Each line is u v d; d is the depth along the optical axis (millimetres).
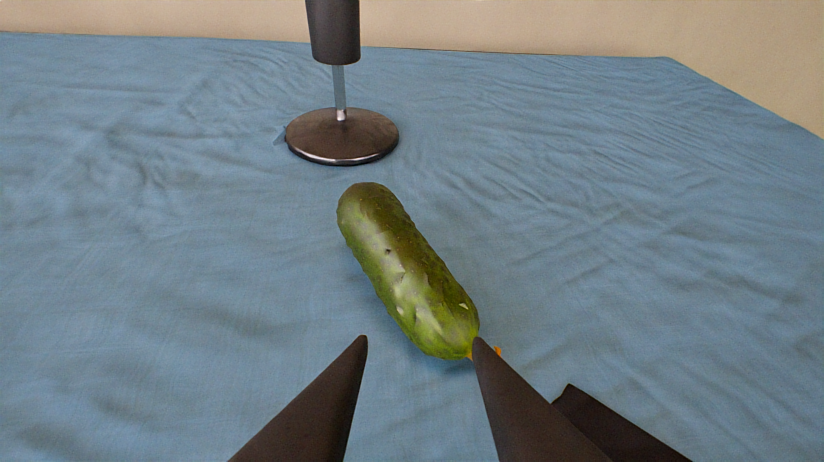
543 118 504
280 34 751
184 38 641
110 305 238
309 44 668
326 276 269
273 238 294
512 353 234
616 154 442
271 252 283
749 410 217
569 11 795
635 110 550
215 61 568
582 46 850
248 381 208
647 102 578
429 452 188
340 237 300
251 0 706
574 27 819
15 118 401
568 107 540
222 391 203
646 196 379
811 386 232
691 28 856
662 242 326
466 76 605
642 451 194
